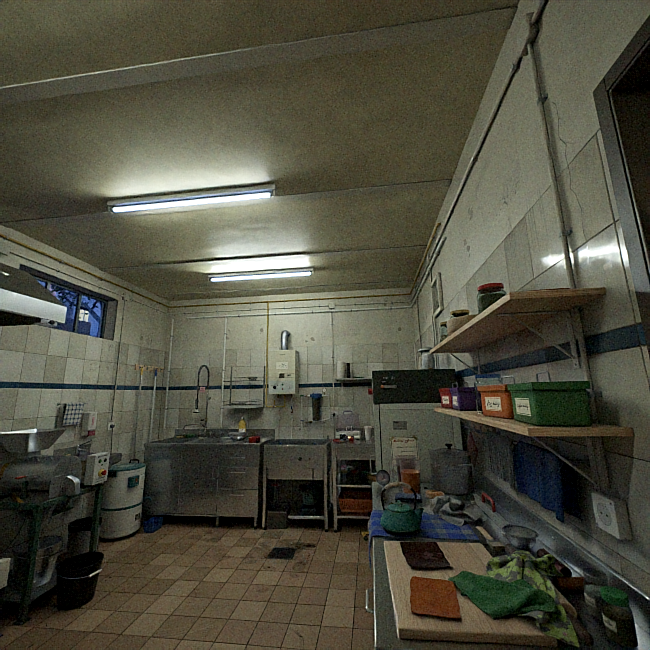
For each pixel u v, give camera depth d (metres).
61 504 2.674
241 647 1.870
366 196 2.364
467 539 1.191
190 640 1.935
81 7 1.191
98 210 2.481
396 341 4.299
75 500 3.197
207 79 1.470
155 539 3.311
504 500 1.485
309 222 2.707
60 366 3.102
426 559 1.008
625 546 0.797
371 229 2.840
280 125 1.728
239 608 2.213
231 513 3.557
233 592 2.395
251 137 1.805
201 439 4.186
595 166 0.843
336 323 4.453
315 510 3.626
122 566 2.791
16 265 2.749
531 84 1.136
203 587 2.464
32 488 2.439
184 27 1.262
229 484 3.620
